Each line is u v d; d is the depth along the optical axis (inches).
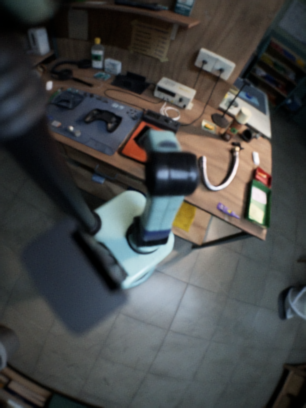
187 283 48.92
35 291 39.21
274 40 62.91
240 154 30.79
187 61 27.13
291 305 44.89
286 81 81.60
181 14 17.89
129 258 19.92
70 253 5.56
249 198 26.74
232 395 35.75
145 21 21.80
